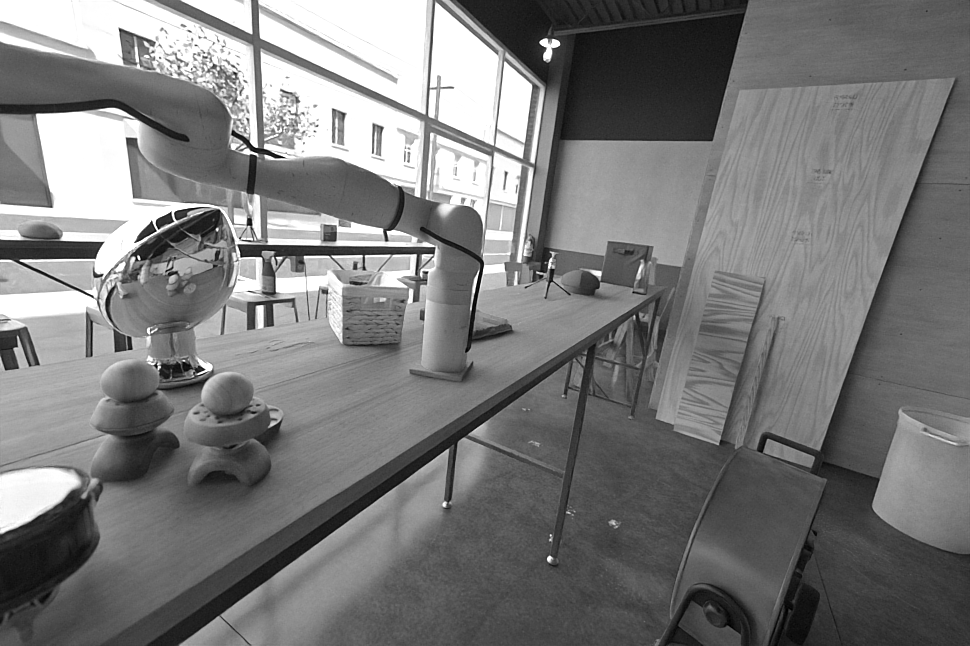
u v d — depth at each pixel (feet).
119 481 1.458
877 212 8.368
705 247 9.859
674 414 10.596
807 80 8.713
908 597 6.076
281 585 4.984
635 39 18.853
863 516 7.829
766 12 8.857
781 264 9.189
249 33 8.519
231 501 1.425
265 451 1.598
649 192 19.608
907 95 8.016
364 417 2.082
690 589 3.825
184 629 1.153
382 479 1.734
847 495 8.453
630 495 7.498
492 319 3.960
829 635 5.282
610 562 5.922
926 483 7.200
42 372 2.168
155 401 1.507
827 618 5.521
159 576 1.135
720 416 9.791
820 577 6.198
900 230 8.414
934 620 5.753
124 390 1.432
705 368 9.909
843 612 5.652
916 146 8.024
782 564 3.534
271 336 3.100
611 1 17.018
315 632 4.502
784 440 4.791
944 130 7.918
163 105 1.583
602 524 6.663
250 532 1.306
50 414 1.813
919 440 7.257
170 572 1.149
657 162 19.230
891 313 8.687
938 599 6.125
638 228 20.117
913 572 6.583
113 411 1.428
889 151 8.201
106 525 1.279
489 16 15.101
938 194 8.086
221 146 1.784
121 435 1.464
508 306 5.296
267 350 2.815
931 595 6.179
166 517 1.331
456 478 7.351
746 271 9.514
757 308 9.489
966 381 8.343
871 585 6.192
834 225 8.696
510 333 4.006
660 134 18.980
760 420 9.700
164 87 1.613
